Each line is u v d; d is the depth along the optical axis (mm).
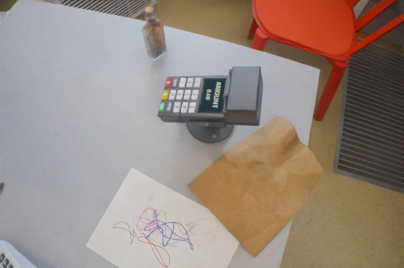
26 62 606
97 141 539
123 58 610
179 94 477
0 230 467
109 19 653
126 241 472
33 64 604
